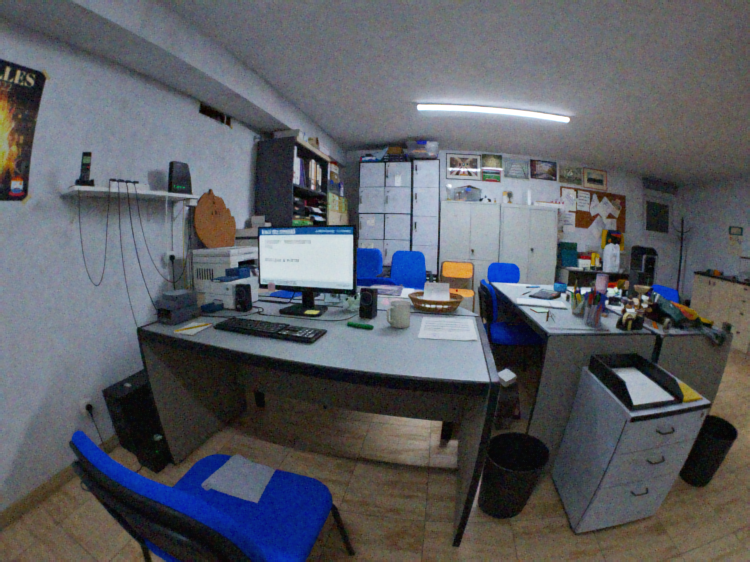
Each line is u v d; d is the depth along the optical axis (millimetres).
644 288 1223
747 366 1671
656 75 1205
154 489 281
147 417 1253
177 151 1642
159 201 1456
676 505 724
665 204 3666
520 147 3688
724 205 2527
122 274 1331
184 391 1304
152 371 1113
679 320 1094
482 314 2347
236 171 2351
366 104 2682
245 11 1142
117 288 1298
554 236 3779
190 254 1790
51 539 478
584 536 779
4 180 572
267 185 2641
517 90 2079
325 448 1510
